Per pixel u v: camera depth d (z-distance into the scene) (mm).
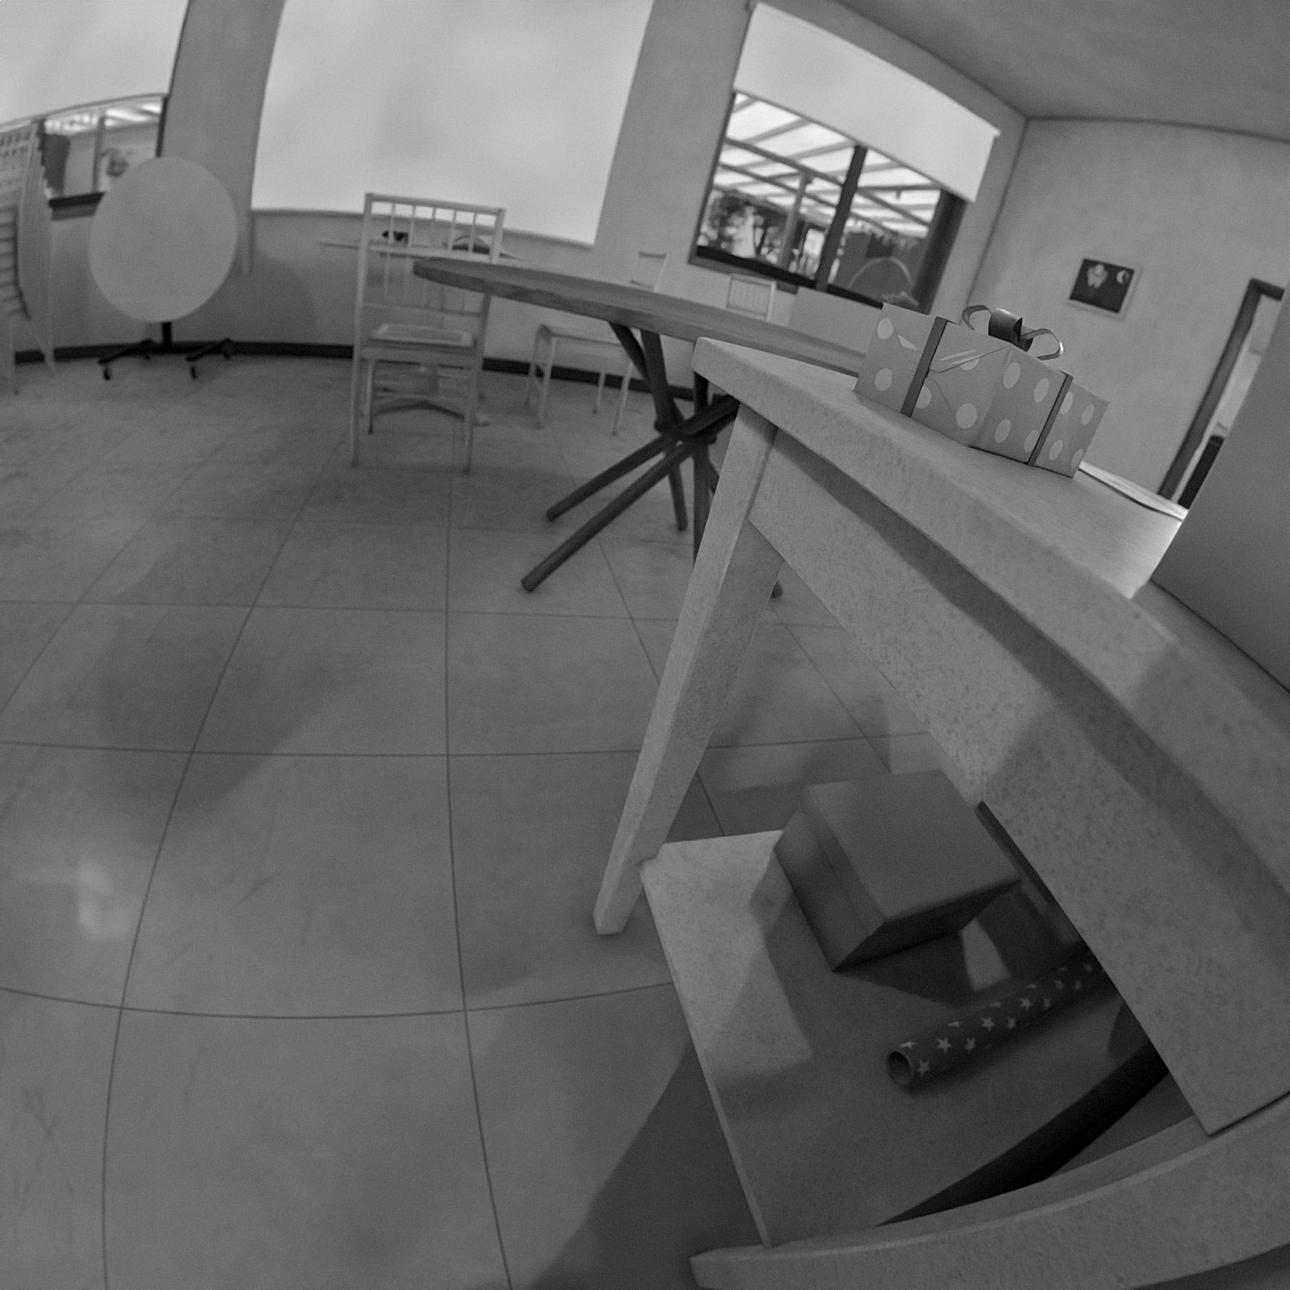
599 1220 478
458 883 797
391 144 2491
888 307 316
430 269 880
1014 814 207
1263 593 127
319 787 860
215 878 681
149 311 2260
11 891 526
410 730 1012
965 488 189
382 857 796
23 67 1209
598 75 2525
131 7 1339
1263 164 1610
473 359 1794
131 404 2034
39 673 831
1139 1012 143
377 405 2371
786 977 585
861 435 241
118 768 755
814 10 2449
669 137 2882
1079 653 148
